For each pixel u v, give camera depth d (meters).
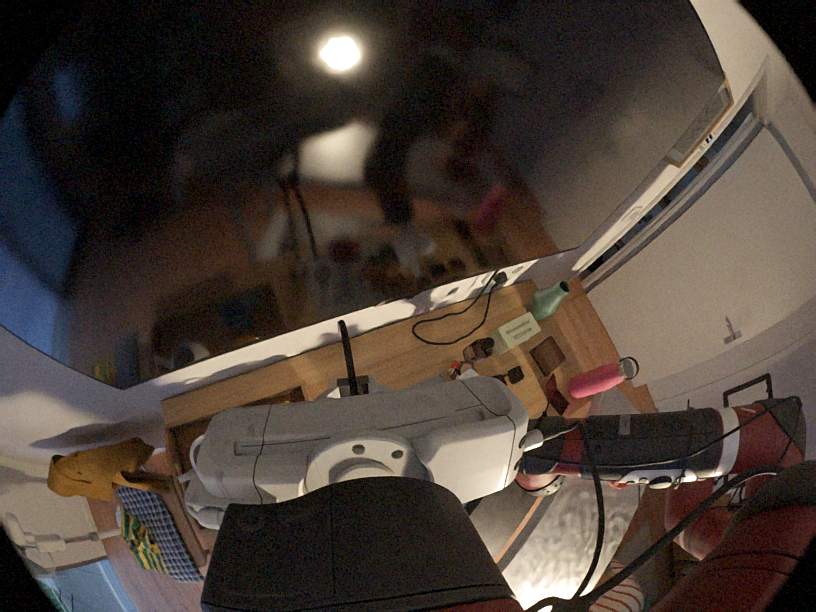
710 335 1.154
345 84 0.124
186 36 0.051
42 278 0.081
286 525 0.072
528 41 0.118
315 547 0.061
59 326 0.123
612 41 0.111
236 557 0.057
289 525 0.072
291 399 0.628
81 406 0.343
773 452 0.095
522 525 1.308
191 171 0.124
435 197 0.258
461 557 0.061
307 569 0.054
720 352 1.090
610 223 0.768
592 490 0.640
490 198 0.293
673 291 1.371
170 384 0.502
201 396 0.580
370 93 0.136
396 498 0.080
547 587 0.495
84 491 0.370
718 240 0.951
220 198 0.154
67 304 0.119
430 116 0.168
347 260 0.295
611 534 0.582
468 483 0.135
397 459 0.129
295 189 0.182
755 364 0.898
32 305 0.081
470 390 0.182
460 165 0.228
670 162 0.435
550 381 0.751
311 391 0.654
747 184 0.617
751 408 0.151
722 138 1.831
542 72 0.147
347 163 0.182
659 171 0.529
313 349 0.704
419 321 0.782
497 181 0.268
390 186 0.222
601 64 0.138
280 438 0.141
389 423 0.153
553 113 0.193
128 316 0.186
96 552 0.473
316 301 0.344
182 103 0.083
